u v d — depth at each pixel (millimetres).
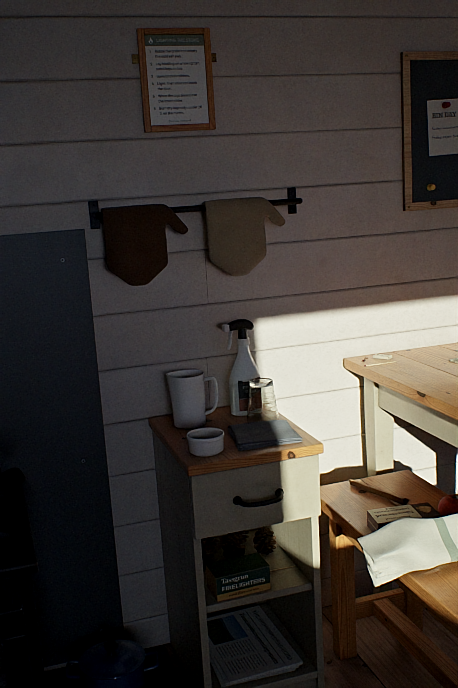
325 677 2018
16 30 1808
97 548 2065
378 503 1962
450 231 2252
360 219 2160
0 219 1872
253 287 2100
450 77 2157
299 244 2117
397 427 2318
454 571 1610
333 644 2114
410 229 2213
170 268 2021
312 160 2087
